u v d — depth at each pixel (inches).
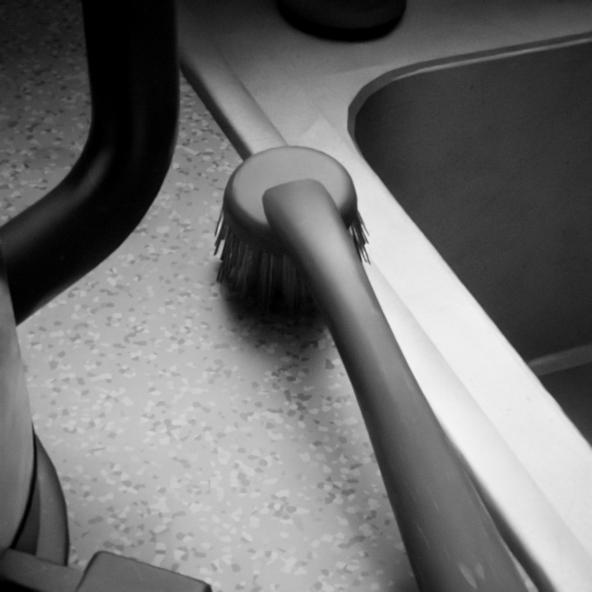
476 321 18.95
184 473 16.79
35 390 17.64
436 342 18.60
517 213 26.20
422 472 15.56
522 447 17.31
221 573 15.75
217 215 20.43
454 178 25.15
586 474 17.05
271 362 18.27
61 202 15.61
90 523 16.16
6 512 13.58
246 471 16.88
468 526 15.20
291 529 16.27
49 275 15.43
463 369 18.25
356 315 16.76
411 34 24.25
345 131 22.02
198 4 24.54
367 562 15.99
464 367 18.28
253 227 18.26
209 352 18.33
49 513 15.53
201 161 21.36
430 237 25.67
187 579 13.67
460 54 23.89
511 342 27.99
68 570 13.68
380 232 20.22
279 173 18.76
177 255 19.72
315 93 22.74
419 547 15.15
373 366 16.34
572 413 27.73
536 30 24.60
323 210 18.04
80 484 16.57
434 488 15.45
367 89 23.03
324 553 16.05
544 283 27.47
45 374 17.86
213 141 21.76
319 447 17.23
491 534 15.21
